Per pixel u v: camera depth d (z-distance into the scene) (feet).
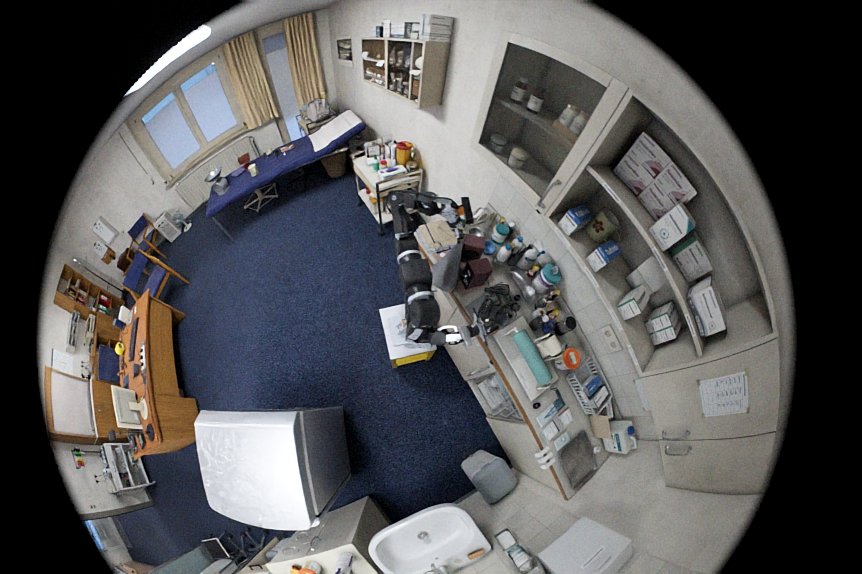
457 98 2.958
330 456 4.337
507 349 3.719
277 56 3.128
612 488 2.596
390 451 5.995
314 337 6.610
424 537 3.466
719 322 0.813
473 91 2.556
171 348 5.126
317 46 3.508
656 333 1.936
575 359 3.451
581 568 1.369
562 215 2.357
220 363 6.164
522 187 2.382
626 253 2.241
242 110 4.649
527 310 3.998
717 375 0.850
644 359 1.968
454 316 4.621
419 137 4.867
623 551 1.156
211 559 3.577
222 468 2.732
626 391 3.172
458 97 2.919
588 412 3.457
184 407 4.882
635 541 1.287
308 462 3.226
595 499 2.689
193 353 6.129
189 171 5.475
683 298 1.165
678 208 0.862
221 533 4.543
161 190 4.844
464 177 4.559
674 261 1.275
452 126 3.687
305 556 2.780
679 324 1.690
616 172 1.485
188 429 4.661
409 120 4.644
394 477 5.819
